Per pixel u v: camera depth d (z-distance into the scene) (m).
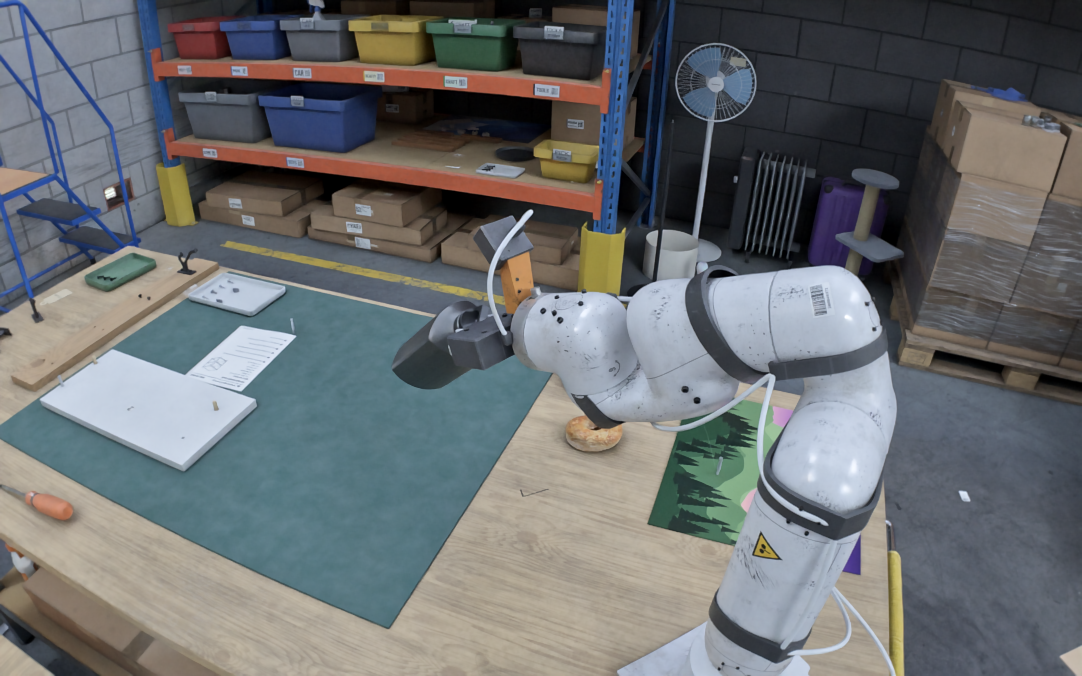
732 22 3.589
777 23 3.503
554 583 0.909
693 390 0.555
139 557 0.892
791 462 0.435
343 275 3.506
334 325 1.461
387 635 0.824
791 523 0.430
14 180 2.666
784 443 0.458
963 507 2.154
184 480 1.032
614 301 0.611
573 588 0.903
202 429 1.120
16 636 1.537
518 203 4.444
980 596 1.821
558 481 1.085
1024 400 2.707
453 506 1.024
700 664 0.713
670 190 4.229
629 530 0.997
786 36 3.521
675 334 0.533
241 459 1.085
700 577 0.921
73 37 3.151
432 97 4.180
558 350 0.608
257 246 3.798
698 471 1.107
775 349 0.489
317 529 0.967
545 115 4.270
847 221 3.488
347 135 3.513
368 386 1.277
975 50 3.172
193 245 3.804
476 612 0.863
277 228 3.930
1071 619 1.713
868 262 3.562
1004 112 2.525
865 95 3.519
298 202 4.008
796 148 3.815
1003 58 3.128
